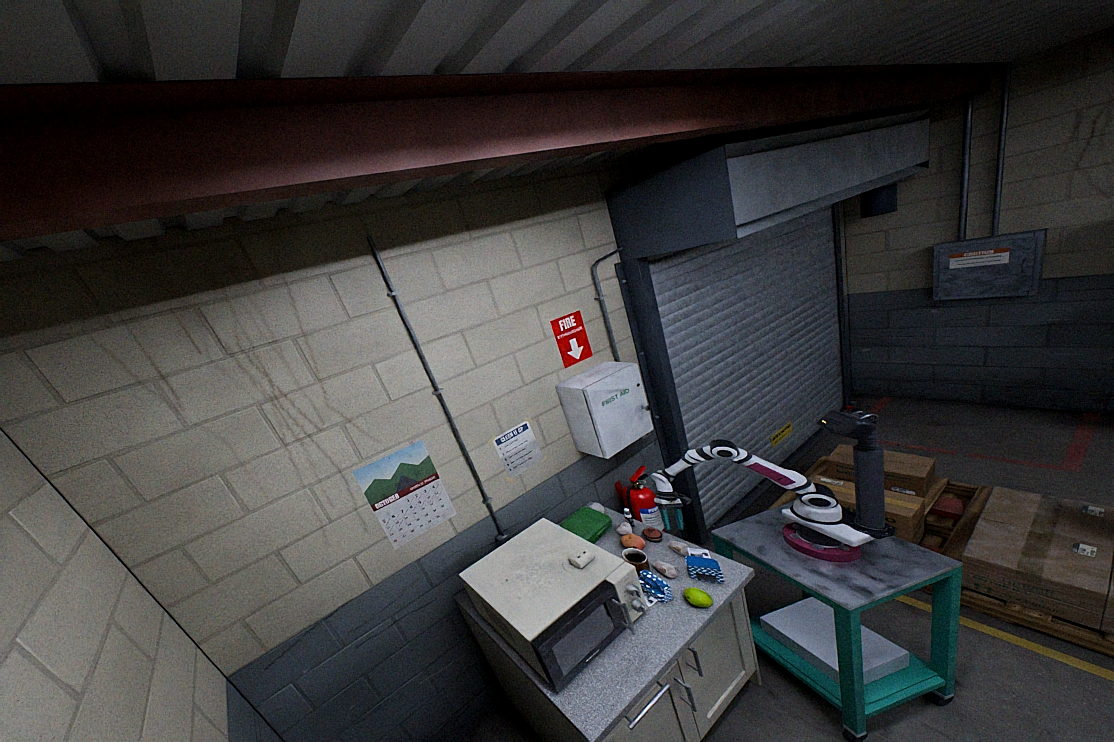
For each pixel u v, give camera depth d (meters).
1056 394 2.422
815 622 1.444
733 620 1.335
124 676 0.746
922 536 1.789
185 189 0.482
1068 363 2.331
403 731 1.449
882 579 1.103
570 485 1.726
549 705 1.095
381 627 1.351
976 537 1.553
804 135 1.503
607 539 1.542
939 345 2.708
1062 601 1.353
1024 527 1.540
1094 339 2.222
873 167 1.812
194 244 0.973
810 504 1.179
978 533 1.567
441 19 0.442
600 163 1.592
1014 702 1.271
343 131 0.562
